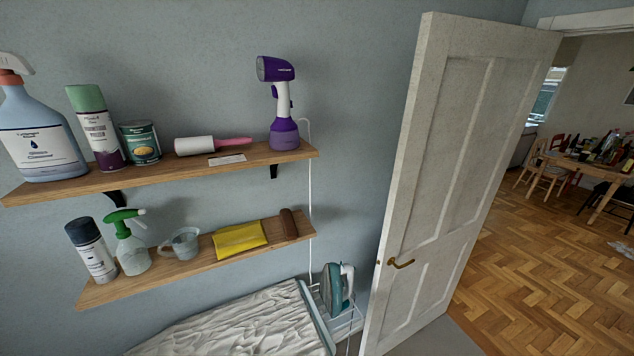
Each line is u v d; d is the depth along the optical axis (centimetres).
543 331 174.2
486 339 168.4
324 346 85.5
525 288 207.8
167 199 74.9
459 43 73.4
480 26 74.7
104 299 61.9
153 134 60.0
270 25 67.5
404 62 93.2
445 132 90.9
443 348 162.8
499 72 89.6
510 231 279.5
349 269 94.8
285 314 96.9
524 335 171.4
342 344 164.1
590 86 359.2
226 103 70.9
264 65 58.4
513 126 113.7
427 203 106.4
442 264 145.2
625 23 85.1
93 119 50.9
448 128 90.8
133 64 57.9
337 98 86.7
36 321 72.7
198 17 59.7
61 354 80.7
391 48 88.0
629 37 319.5
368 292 157.1
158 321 92.6
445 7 91.0
